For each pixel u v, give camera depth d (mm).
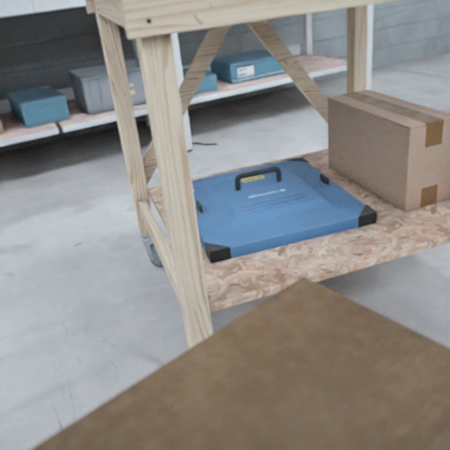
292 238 1085
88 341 1244
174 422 437
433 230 1080
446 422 410
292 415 431
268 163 1528
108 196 2044
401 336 504
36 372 1164
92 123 2286
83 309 1367
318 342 509
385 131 1162
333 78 3518
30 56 2630
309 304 565
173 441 420
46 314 1363
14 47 2582
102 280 1487
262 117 2836
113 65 1266
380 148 1196
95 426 442
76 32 2687
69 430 441
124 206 1943
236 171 1421
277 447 405
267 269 1010
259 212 1138
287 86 3388
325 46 3409
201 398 459
